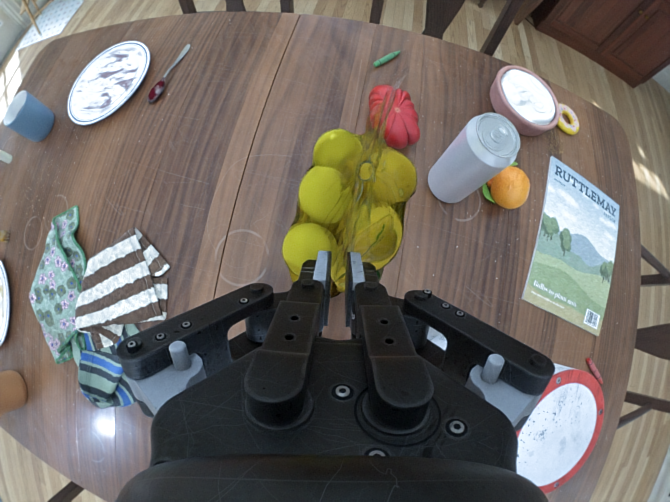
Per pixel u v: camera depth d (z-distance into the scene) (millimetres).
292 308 87
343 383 67
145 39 455
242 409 57
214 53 450
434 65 460
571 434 172
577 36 1305
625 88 1438
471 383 76
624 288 419
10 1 1016
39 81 441
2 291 366
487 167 288
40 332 370
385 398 53
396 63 457
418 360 63
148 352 69
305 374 60
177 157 420
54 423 347
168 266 393
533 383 66
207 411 55
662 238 1273
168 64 446
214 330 86
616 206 436
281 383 55
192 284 396
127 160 417
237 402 59
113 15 1358
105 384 354
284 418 53
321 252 148
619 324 409
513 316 405
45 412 348
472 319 93
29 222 396
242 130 429
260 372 58
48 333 344
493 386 73
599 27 1139
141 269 381
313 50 455
